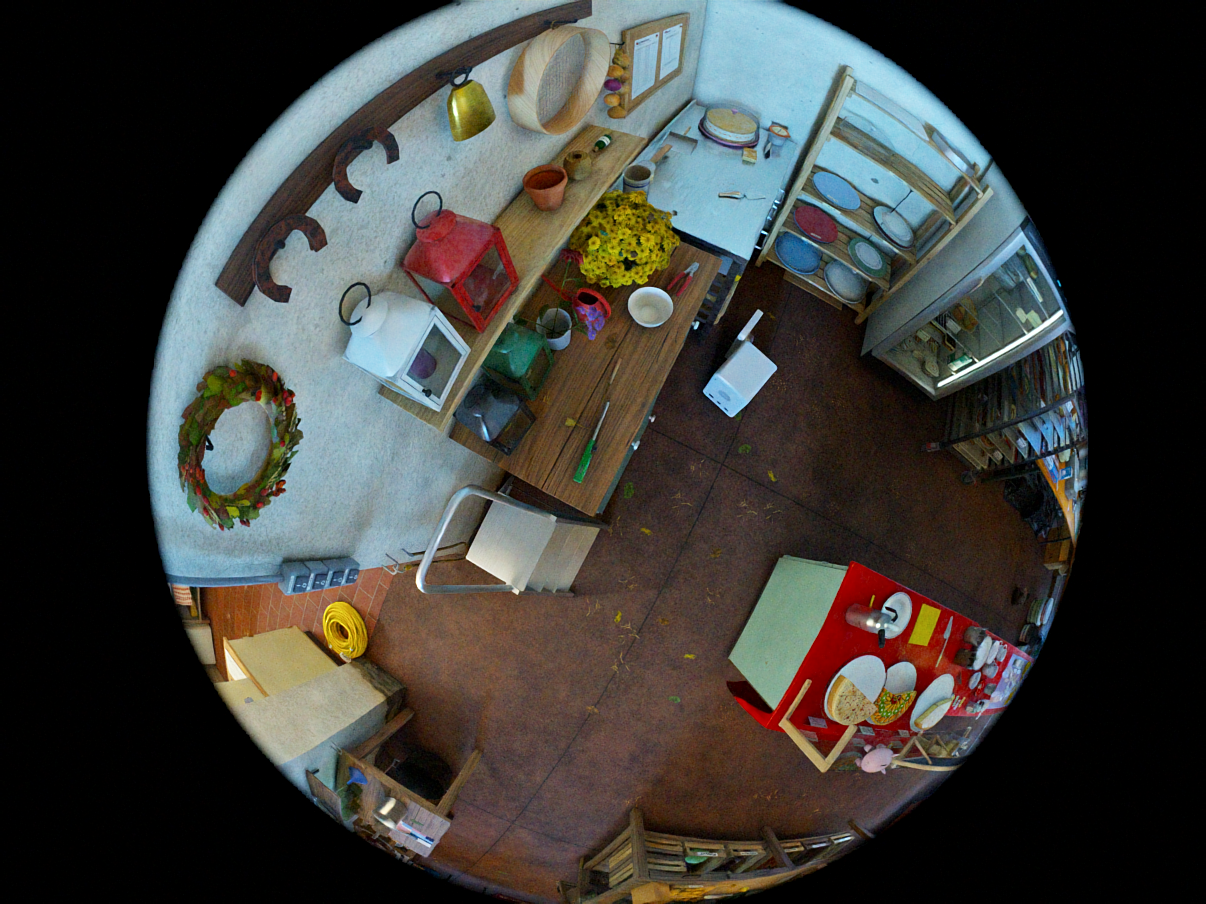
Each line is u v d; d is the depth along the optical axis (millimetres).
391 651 1853
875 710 941
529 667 1867
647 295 1311
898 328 1739
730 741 1775
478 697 1821
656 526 2017
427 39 283
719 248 1373
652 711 1823
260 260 293
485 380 1049
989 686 1029
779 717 1101
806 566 1578
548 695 1837
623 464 1564
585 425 1250
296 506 646
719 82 1369
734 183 1439
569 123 785
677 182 1430
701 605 1941
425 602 1921
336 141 314
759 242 2358
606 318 1277
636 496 2045
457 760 1718
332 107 260
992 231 835
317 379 592
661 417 2122
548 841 1577
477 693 1826
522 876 1426
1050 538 1875
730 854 1278
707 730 1794
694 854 1272
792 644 1328
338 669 1513
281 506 595
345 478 803
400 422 951
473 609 1922
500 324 819
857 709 946
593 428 1248
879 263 1834
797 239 2218
